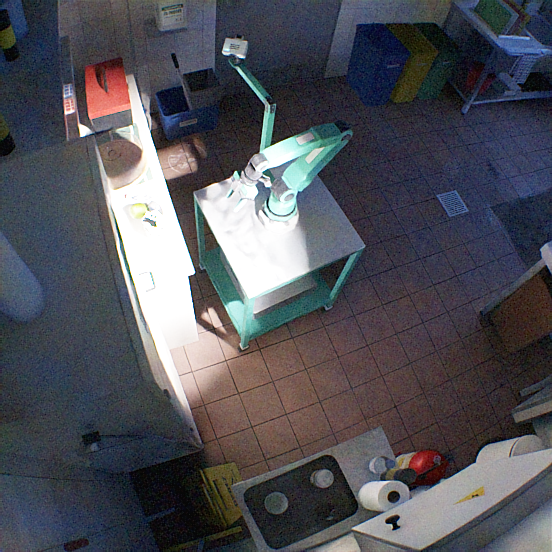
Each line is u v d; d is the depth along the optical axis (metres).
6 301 0.669
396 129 3.559
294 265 1.976
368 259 2.989
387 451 1.595
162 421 1.130
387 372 2.665
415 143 3.515
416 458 1.544
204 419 2.437
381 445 1.603
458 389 2.655
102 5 2.318
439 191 3.321
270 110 1.728
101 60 2.709
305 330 2.731
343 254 2.025
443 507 0.832
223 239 1.995
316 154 1.742
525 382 2.712
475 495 0.793
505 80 3.847
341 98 3.648
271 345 2.670
